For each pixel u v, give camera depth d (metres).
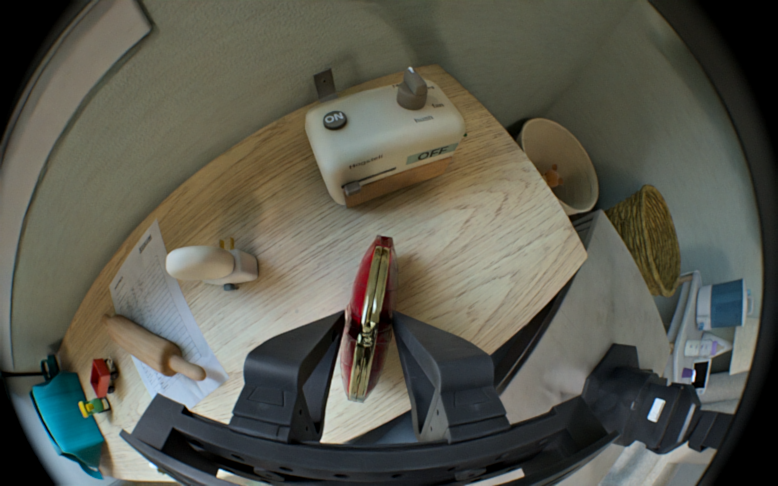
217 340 0.197
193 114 0.175
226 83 0.173
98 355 0.160
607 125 0.566
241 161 0.239
